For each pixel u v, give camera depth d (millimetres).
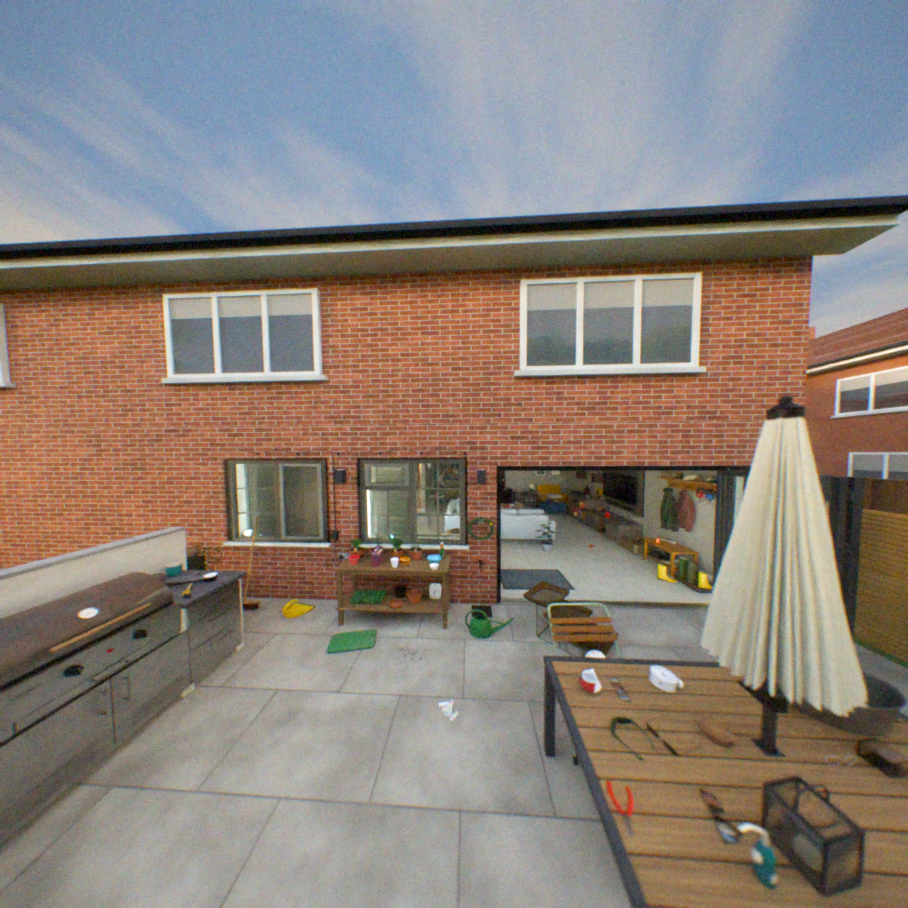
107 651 1498
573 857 1154
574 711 1223
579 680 1349
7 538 3400
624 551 4709
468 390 2983
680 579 3610
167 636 1803
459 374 2980
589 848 1180
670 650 2355
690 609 2968
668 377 2857
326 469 3119
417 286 2959
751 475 1057
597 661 1514
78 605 1516
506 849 1178
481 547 3061
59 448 3298
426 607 2712
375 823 1263
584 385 2910
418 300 2966
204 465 3202
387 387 3032
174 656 1843
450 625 2711
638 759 1030
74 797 1364
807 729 1139
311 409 3095
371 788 1395
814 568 915
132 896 1058
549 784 1409
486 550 3060
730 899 707
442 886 1079
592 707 1247
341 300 3014
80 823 1268
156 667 1738
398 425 3046
